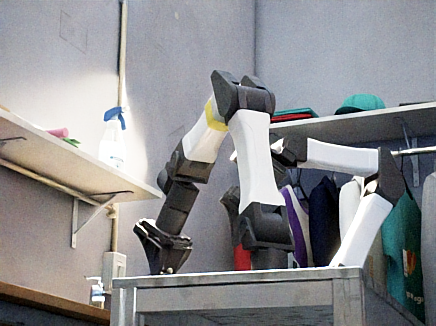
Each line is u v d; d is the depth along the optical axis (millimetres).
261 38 4228
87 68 2951
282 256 1668
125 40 3140
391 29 3989
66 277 2730
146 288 1545
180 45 3553
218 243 3663
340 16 4100
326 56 4076
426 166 3774
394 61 3946
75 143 2578
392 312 1658
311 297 1443
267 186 1740
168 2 3503
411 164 3800
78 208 2821
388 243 3170
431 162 3770
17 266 2535
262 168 1756
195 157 2006
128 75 3176
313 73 4079
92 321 1740
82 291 2795
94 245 2878
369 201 2289
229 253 3743
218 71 1889
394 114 3588
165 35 3452
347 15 4088
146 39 3318
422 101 3549
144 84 3269
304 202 3696
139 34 3276
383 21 4013
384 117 3620
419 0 3974
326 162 2278
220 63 3865
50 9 2806
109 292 2892
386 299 1610
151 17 3370
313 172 3959
